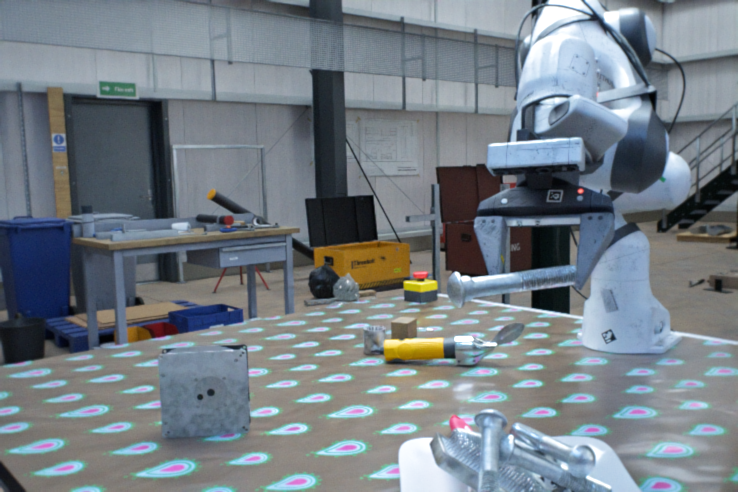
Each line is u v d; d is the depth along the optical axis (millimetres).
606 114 682
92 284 4429
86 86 7636
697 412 1036
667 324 1454
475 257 7965
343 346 1478
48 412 1108
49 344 5330
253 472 866
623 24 1102
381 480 835
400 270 7678
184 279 8324
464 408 1078
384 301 1974
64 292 5787
